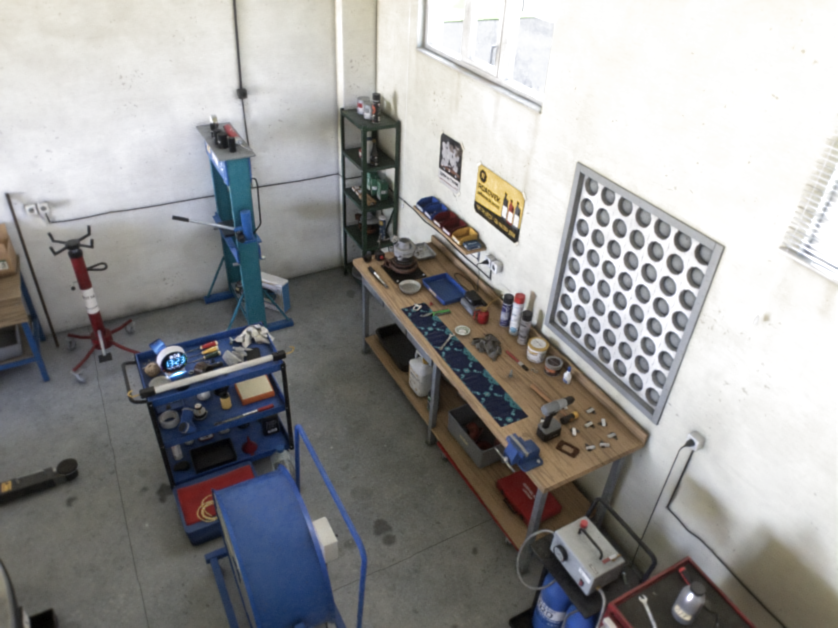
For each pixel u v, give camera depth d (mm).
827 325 2312
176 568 3513
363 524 3823
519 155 3726
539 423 3297
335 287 5887
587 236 3419
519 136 3681
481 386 3621
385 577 3547
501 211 4032
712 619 2367
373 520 3850
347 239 5898
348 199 5667
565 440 3317
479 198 4225
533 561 3680
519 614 3267
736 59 2371
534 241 3806
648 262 3072
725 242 2620
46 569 3453
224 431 4180
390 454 4285
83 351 4958
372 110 4895
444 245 4797
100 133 4489
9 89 4069
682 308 2953
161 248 5187
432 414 4194
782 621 2823
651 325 3177
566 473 3136
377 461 4229
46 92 4184
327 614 2819
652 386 3257
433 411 4181
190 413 3745
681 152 2704
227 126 4652
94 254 4938
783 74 2226
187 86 4609
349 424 4489
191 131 4799
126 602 3333
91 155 4538
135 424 4369
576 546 2683
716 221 2634
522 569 3582
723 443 2890
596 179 3189
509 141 3779
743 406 2740
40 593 3338
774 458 2660
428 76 4426
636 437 3362
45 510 3761
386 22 4777
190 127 4779
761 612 2922
